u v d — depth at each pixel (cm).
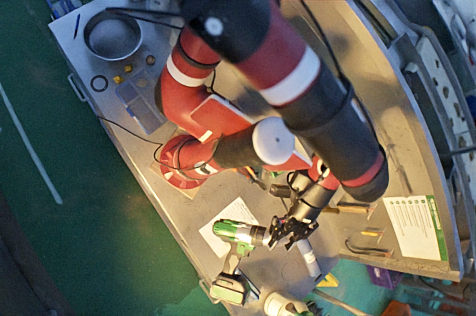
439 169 33.1
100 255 161.7
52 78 199.9
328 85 25.3
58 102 194.2
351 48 51.5
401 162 46.2
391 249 53.8
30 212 170.0
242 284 54.5
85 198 173.6
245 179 93.6
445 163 86.6
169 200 93.5
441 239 32.0
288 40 25.3
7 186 175.2
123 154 163.4
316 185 44.2
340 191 67.5
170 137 99.8
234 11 25.2
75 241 164.5
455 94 98.3
